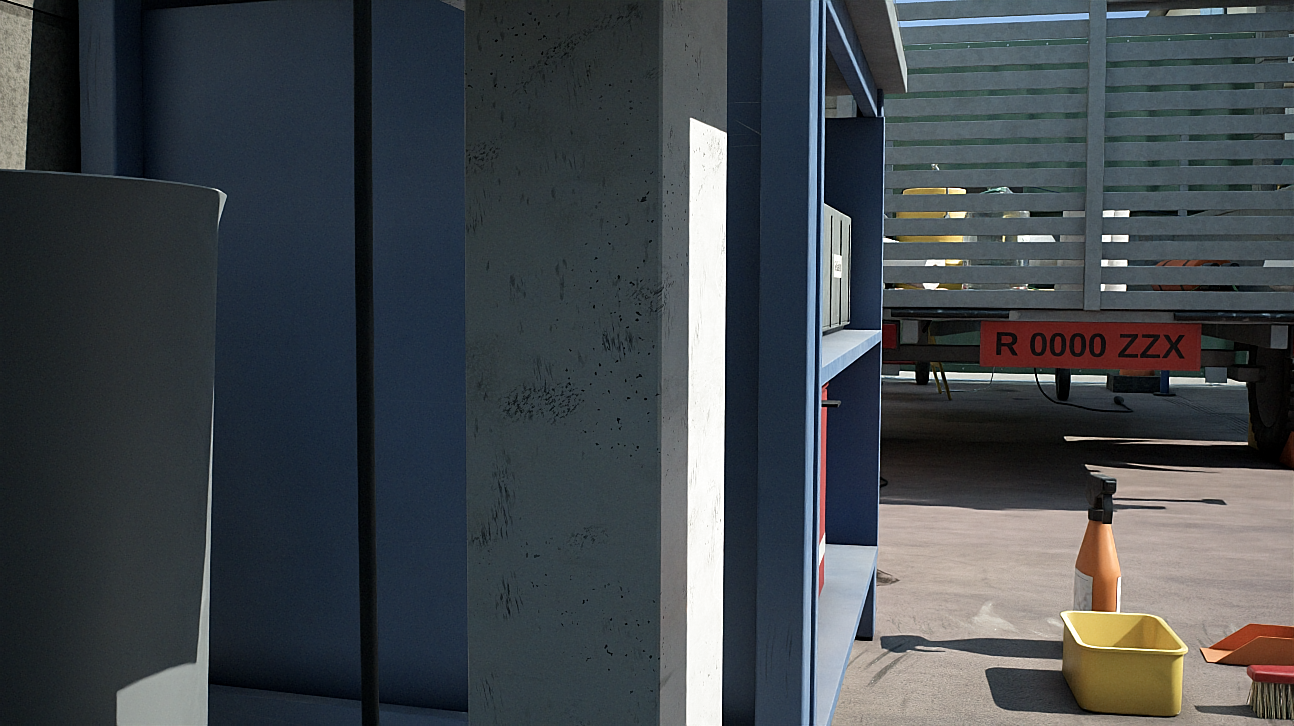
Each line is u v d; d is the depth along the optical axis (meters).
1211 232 2.849
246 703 1.060
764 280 0.908
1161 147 2.867
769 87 0.898
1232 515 2.829
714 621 0.607
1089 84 2.874
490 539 0.556
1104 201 2.908
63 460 0.673
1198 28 2.828
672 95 0.526
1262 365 3.804
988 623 1.921
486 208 0.546
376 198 1.030
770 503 0.917
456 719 1.008
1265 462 3.693
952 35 2.976
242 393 1.075
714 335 0.594
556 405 0.539
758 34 0.937
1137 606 2.020
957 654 1.758
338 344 1.047
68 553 0.680
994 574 2.250
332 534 1.061
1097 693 1.506
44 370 0.661
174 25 1.071
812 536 0.950
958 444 4.111
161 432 0.729
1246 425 4.694
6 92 1.003
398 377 1.035
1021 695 1.579
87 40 1.049
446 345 1.021
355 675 1.064
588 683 0.542
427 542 1.037
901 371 7.641
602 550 0.535
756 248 0.948
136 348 0.705
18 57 1.015
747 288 0.952
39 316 0.657
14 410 0.654
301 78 1.041
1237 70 2.812
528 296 0.541
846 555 1.735
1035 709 1.526
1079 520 2.772
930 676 1.659
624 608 0.533
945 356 4.129
